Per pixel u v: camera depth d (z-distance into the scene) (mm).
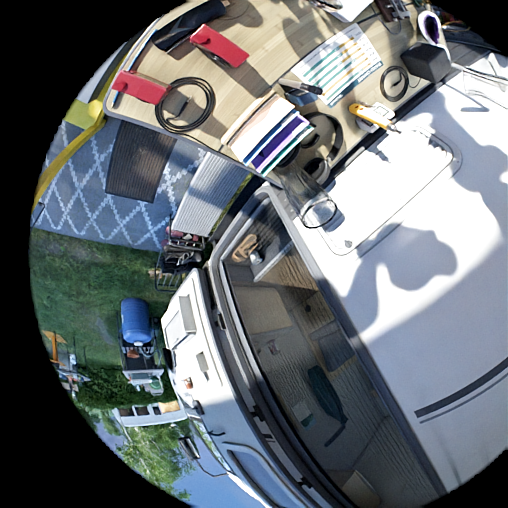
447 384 297
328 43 211
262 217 949
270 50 199
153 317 1871
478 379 247
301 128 302
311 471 453
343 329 491
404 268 428
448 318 340
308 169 484
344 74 290
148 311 1588
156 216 995
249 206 858
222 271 1007
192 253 1075
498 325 253
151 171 752
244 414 591
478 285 307
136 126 501
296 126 306
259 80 250
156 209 958
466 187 341
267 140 297
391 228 452
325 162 450
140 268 1212
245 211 871
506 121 226
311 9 125
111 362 2369
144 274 1305
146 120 196
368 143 514
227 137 304
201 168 743
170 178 867
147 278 1362
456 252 352
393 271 444
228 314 896
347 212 532
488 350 255
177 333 820
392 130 311
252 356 771
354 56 250
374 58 259
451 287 349
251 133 294
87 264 792
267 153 334
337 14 136
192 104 229
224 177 851
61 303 643
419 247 411
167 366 1777
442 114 371
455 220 359
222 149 345
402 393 361
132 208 831
